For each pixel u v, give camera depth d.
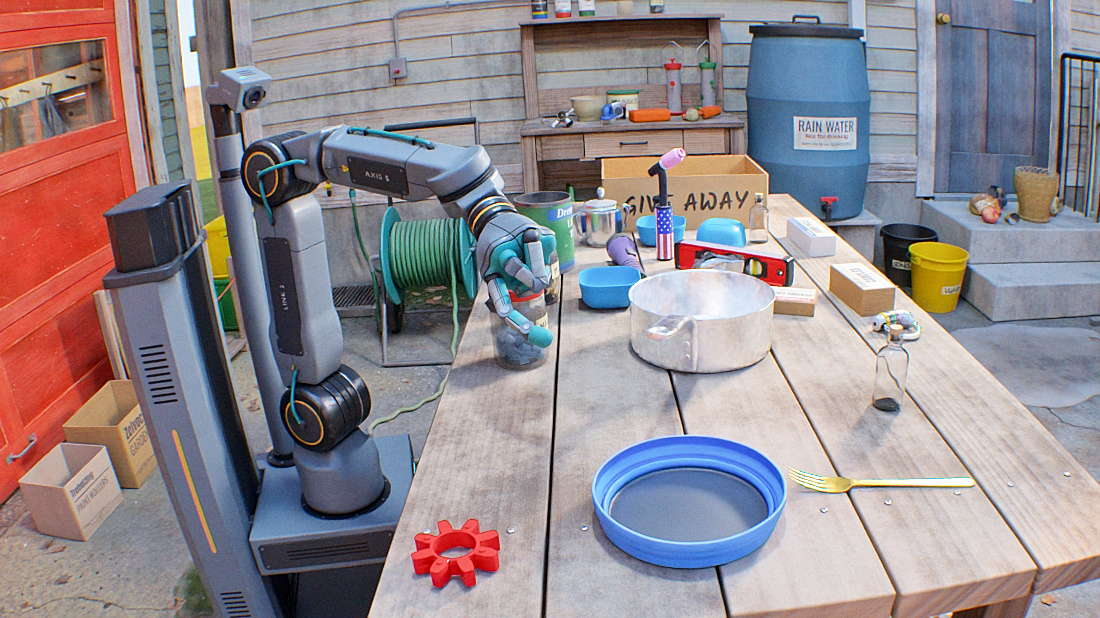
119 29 2.814
